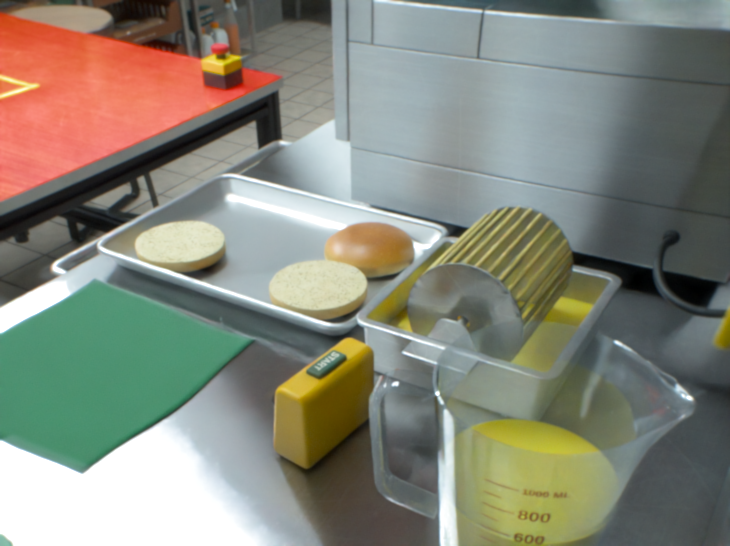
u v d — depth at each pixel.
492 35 0.739
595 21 0.690
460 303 0.617
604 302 0.658
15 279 2.668
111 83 1.852
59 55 2.018
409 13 0.770
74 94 1.791
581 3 0.734
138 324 0.750
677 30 0.663
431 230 0.854
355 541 0.531
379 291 0.790
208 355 0.707
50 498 0.571
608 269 0.813
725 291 0.771
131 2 3.652
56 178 1.435
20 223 1.414
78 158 1.505
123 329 0.744
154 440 0.618
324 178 1.018
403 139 0.847
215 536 0.538
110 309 0.772
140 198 3.172
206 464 0.595
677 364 0.681
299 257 0.851
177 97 1.777
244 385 0.673
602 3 0.729
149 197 3.179
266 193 0.950
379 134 0.859
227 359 0.702
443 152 0.830
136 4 3.640
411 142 0.844
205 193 0.949
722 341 0.129
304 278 0.773
